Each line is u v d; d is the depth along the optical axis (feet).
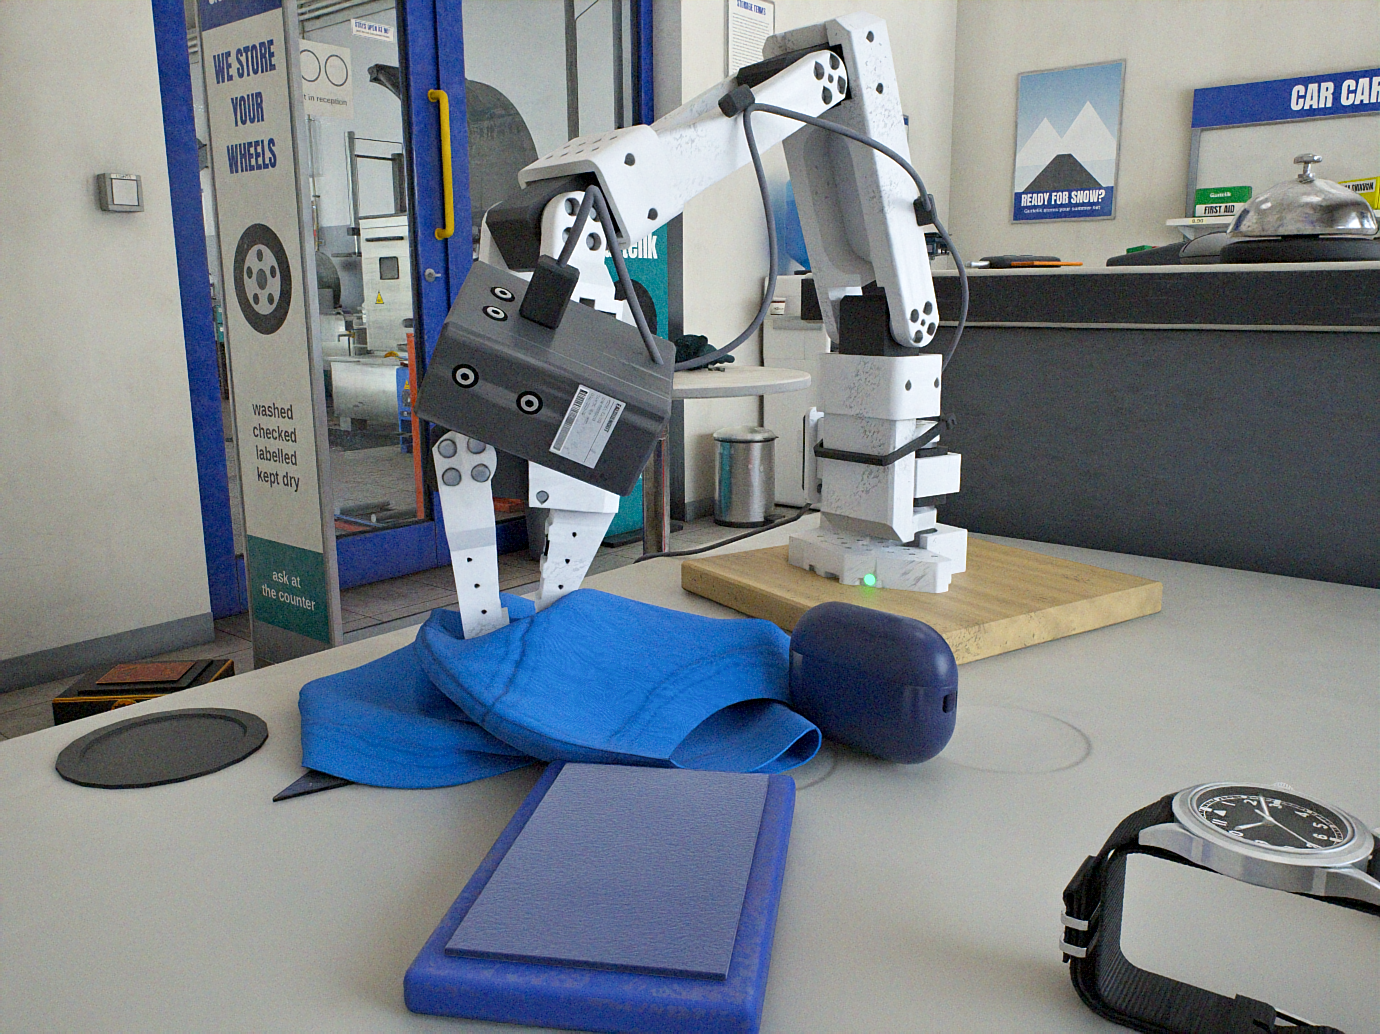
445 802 1.130
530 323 1.016
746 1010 0.743
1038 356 2.284
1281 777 1.176
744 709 1.331
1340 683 1.456
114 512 8.933
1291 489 2.022
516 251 1.289
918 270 1.609
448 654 1.211
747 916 0.847
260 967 0.854
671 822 0.985
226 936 0.895
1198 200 15.984
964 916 0.917
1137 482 2.197
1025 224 18.451
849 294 1.730
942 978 0.835
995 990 0.820
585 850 0.936
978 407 2.387
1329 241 2.036
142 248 8.845
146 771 1.202
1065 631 1.644
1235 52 16.079
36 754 1.255
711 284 14.470
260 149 7.141
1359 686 1.444
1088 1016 0.790
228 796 1.146
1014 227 18.579
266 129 7.061
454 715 1.267
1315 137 15.548
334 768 1.175
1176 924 0.904
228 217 7.521
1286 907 0.928
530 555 12.646
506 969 0.783
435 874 0.989
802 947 0.875
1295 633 1.669
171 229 9.003
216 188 7.560
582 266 1.232
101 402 8.749
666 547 7.832
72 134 8.347
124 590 9.072
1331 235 2.122
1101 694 1.421
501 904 0.854
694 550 2.155
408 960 0.861
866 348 1.673
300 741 1.287
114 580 9.000
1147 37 16.797
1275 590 1.909
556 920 0.832
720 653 1.283
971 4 18.436
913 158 18.112
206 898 0.952
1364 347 1.914
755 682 1.274
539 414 1.001
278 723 1.342
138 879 0.984
